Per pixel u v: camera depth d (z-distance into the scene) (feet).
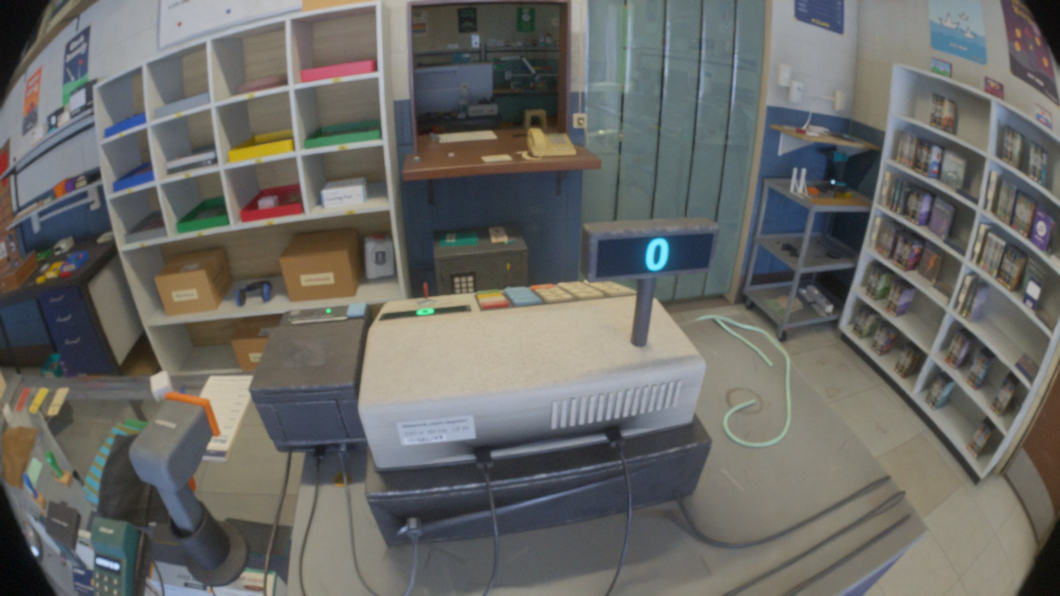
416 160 5.824
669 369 1.470
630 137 16.767
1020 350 3.945
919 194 5.495
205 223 5.052
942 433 5.173
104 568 0.908
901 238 6.036
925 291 5.539
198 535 1.162
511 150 6.359
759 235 8.084
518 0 5.565
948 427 5.033
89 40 3.769
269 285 6.287
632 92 14.877
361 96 5.772
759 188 7.789
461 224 7.044
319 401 1.728
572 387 1.410
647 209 13.696
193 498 1.219
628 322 1.694
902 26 5.364
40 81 3.426
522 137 7.182
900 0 5.130
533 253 7.523
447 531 1.495
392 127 5.753
